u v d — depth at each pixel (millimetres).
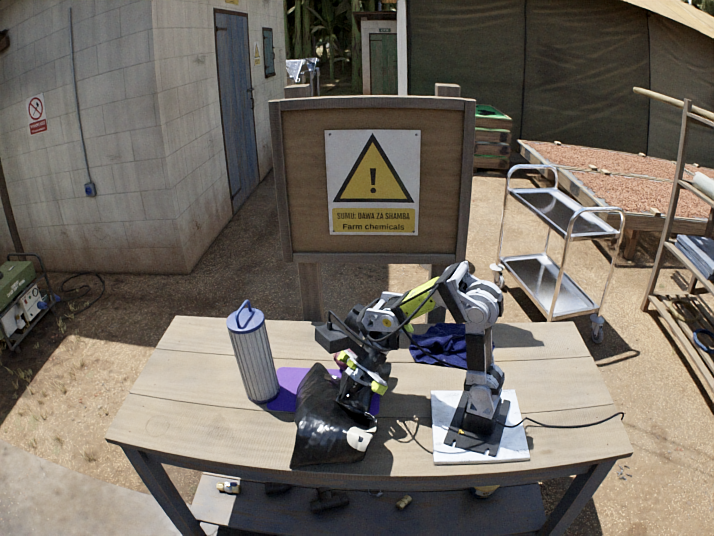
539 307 2274
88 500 1393
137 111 2520
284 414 1009
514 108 5804
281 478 936
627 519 1227
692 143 5536
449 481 898
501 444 876
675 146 5635
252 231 3775
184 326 1330
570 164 4053
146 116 2537
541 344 1191
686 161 5723
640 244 3375
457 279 774
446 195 1149
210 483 1372
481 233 3603
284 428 969
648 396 1809
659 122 5491
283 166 1133
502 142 4920
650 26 4698
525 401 1001
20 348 2285
